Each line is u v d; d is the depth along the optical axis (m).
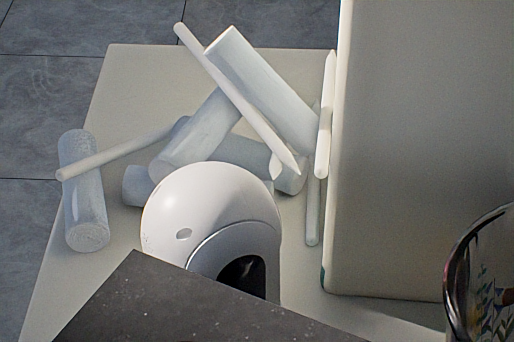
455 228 0.538
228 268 0.463
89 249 0.610
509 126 0.487
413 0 0.445
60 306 0.576
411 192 0.524
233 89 0.648
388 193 0.526
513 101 0.476
